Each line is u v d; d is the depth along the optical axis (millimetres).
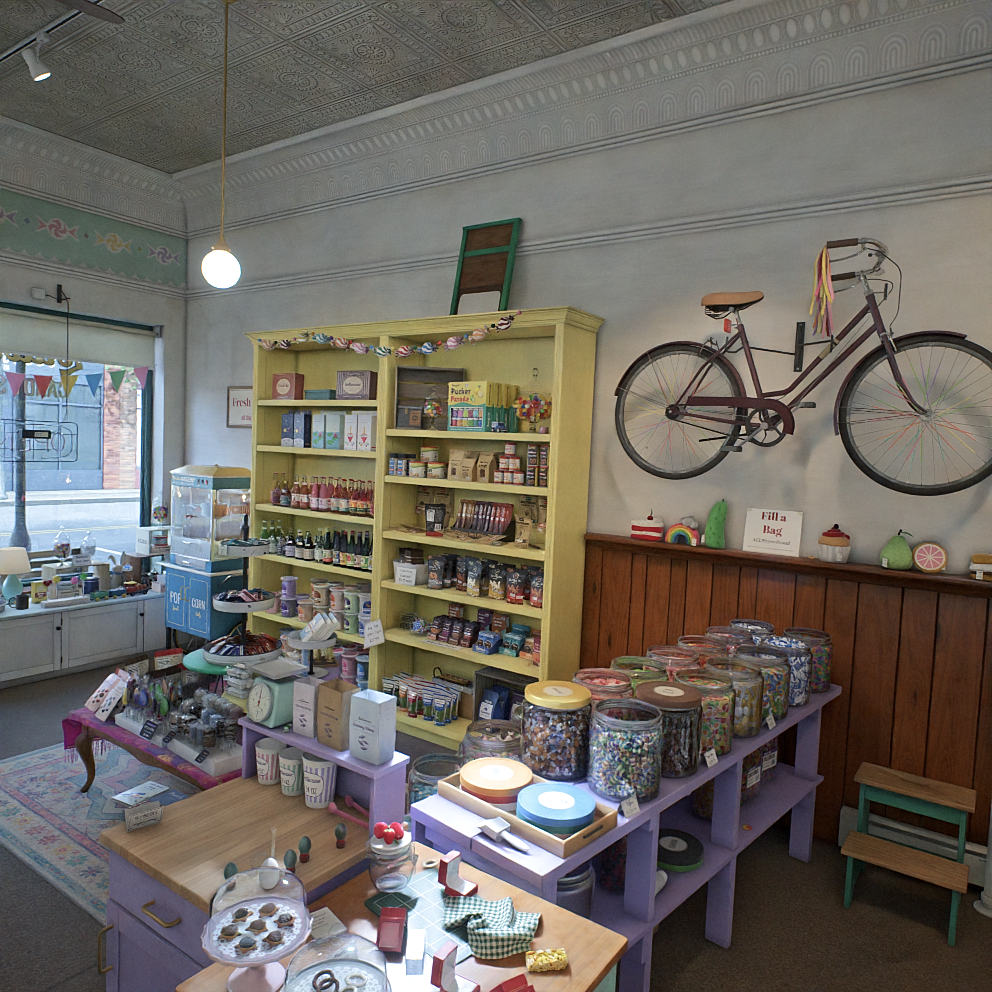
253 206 5925
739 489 3794
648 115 3987
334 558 4990
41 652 5302
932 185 3244
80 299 5829
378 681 4783
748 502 3770
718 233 3823
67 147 5409
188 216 6415
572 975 1519
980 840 3211
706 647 3151
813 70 3500
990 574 3099
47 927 2721
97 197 5842
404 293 5076
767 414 3428
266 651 3774
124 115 4882
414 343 4835
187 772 3107
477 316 4175
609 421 4208
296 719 2136
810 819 3366
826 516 3558
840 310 3499
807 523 3609
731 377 3510
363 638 4837
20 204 5440
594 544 4227
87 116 4923
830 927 2920
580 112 4183
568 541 4111
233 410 6196
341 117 4768
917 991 2587
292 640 3425
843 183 3478
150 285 6248
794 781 3350
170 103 4673
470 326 4247
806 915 2990
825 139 3518
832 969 2680
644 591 4087
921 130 3290
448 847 2085
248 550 3706
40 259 5575
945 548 3278
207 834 1919
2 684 5152
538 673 4062
